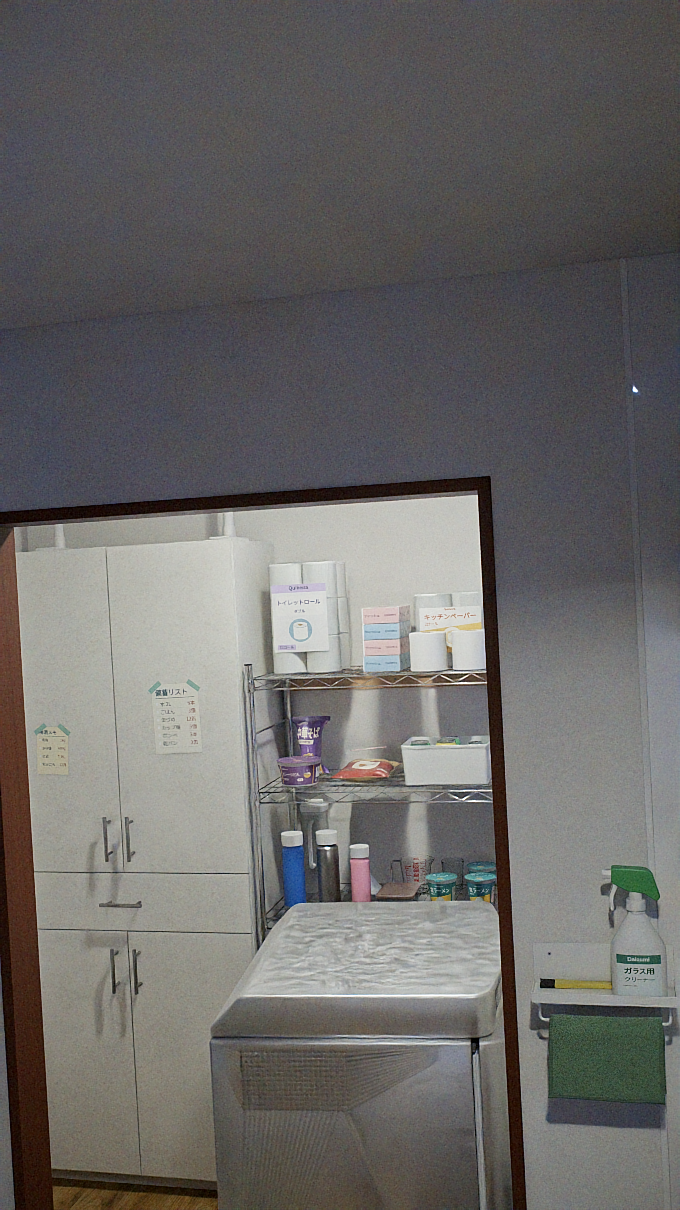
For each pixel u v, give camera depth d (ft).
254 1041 8.032
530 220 5.897
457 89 4.278
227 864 11.232
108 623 11.445
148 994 11.475
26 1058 7.905
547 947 6.922
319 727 12.081
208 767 11.245
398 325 7.019
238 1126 8.053
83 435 7.534
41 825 11.692
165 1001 11.434
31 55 3.837
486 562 6.920
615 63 4.129
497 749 6.941
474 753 10.953
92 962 11.608
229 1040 8.063
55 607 11.576
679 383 6.643
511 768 6.945
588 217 5.898
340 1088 7.945
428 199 5.491
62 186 5.064
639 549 6.720
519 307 6.844
